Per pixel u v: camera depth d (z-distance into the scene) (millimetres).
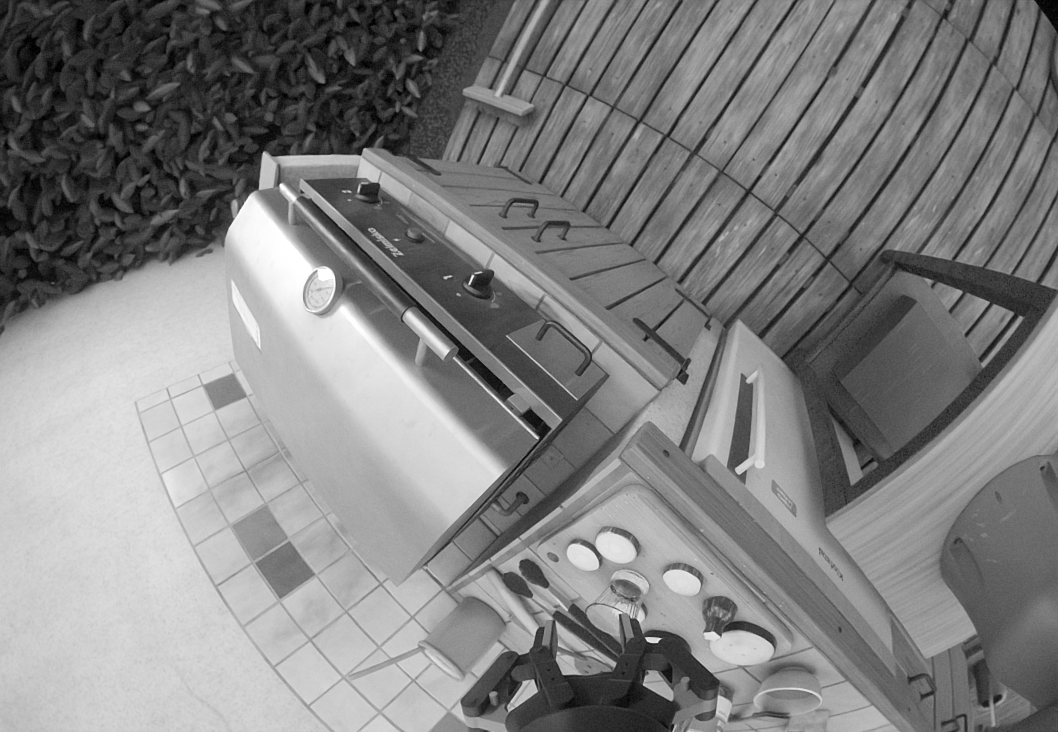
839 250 717
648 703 126
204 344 852
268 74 769
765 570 282
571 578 421
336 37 825
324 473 528
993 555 133
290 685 448
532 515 639
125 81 399
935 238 509
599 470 371
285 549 625
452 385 382
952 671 338
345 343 394
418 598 686
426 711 521
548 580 481
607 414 560
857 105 509
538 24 897
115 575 392
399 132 1429
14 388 384
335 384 396
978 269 237
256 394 650
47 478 377
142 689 284
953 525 216
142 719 240
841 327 693
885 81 415
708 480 338
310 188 525
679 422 503
